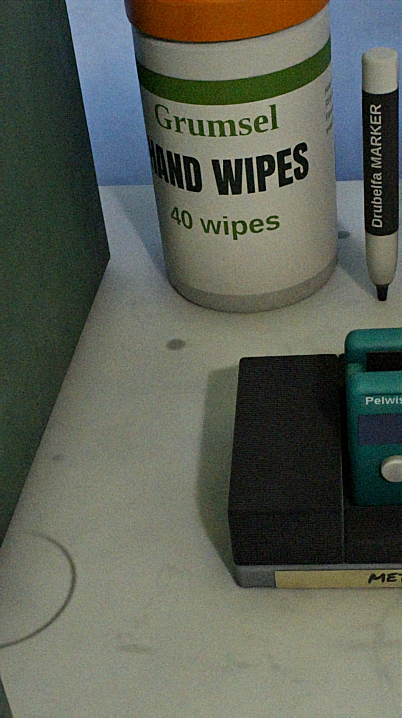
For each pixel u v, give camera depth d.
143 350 0.549
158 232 0.635
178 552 0.442
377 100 0.491
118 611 0.422
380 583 0.415
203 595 0.424
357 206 0.634
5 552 0.452
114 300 0.586
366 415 0.403
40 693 0.396
